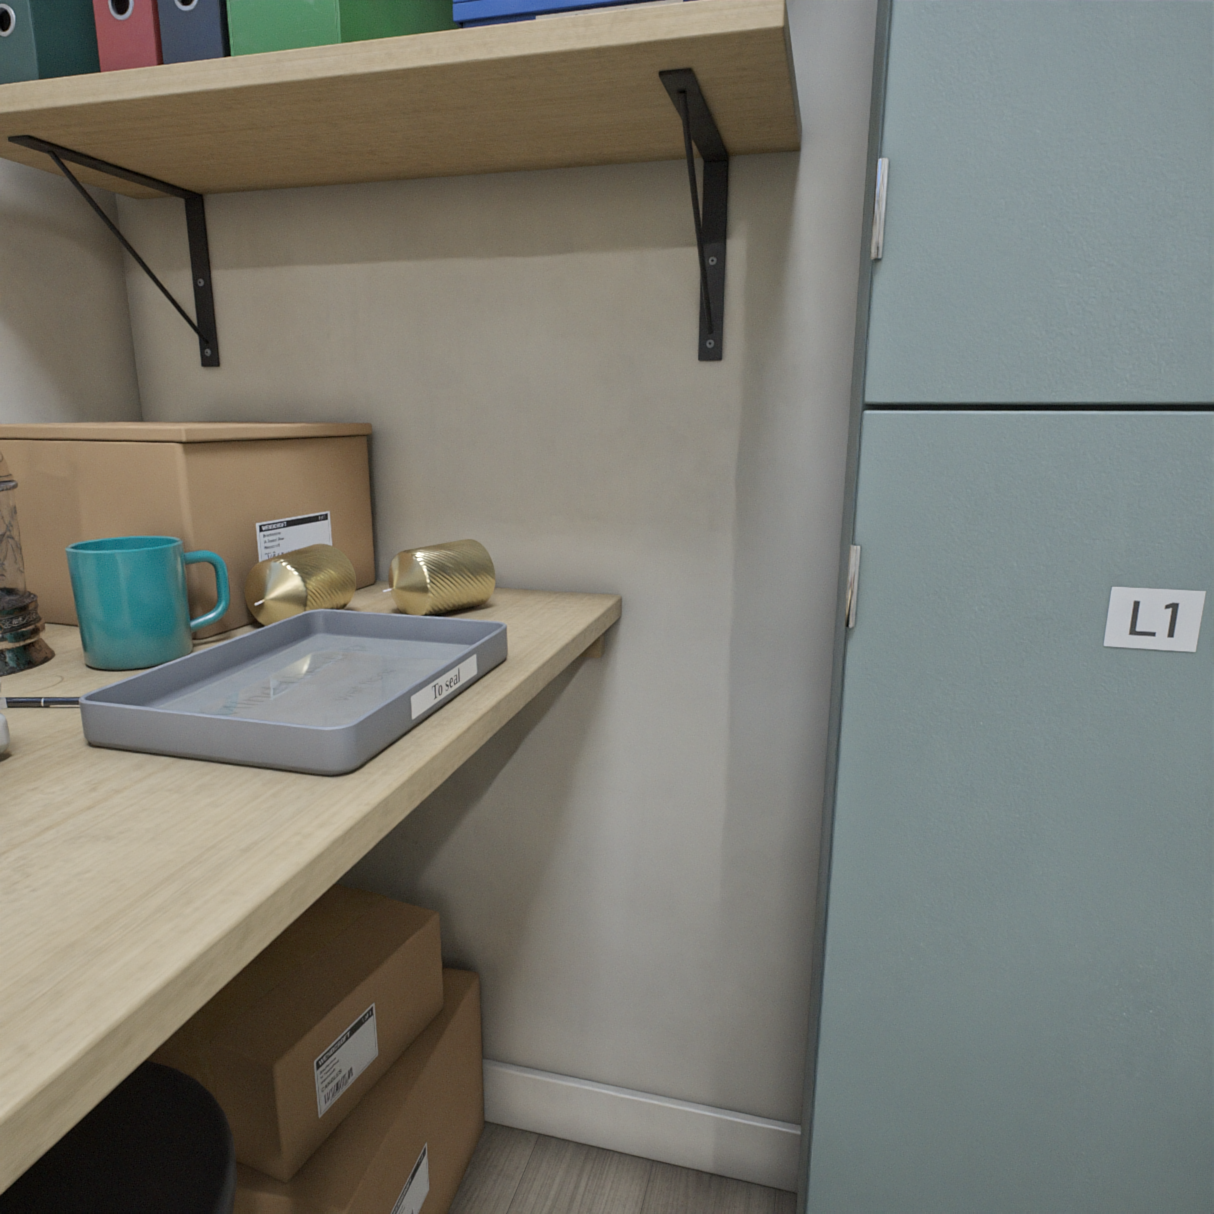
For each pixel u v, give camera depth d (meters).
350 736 0.462
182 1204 0.531
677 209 0.833
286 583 0.750
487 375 0.921
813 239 0.807
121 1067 0.283
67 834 0.401
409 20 0.721
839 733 0.478
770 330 0.835
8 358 0.876
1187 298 0.377
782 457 0.859
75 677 0.637
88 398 0.972
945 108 0.385
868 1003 0.494
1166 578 0.404
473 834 1.058
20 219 0.879
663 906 1.010
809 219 0.804
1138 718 0.421
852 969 0.492
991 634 0.430
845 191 0.791
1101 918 0.448
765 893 0.972
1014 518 0.416
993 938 0.465
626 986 1.049
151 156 0.817
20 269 0.882
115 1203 0.533
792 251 0.814
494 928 1.082
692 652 0.930
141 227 0.991
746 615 0.905
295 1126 0.781
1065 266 0.386
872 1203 0.523
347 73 0.618
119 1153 0.569
